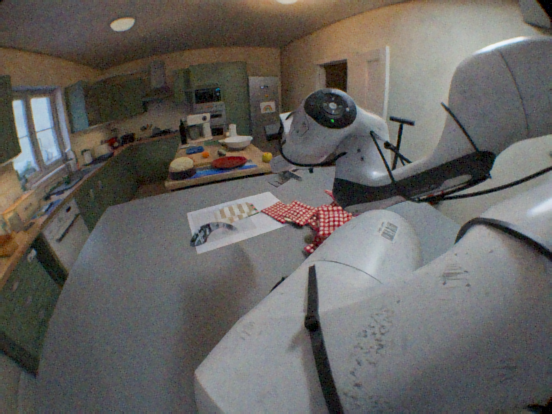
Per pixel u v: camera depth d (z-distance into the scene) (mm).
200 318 473
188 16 1568
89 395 205
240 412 53
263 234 790
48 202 1093
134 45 1965
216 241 757
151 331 419
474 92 99
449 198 196
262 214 916
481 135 109
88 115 1849
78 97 1611
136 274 592
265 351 75
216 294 546
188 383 313
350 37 1832
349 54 1964
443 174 156
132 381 284
